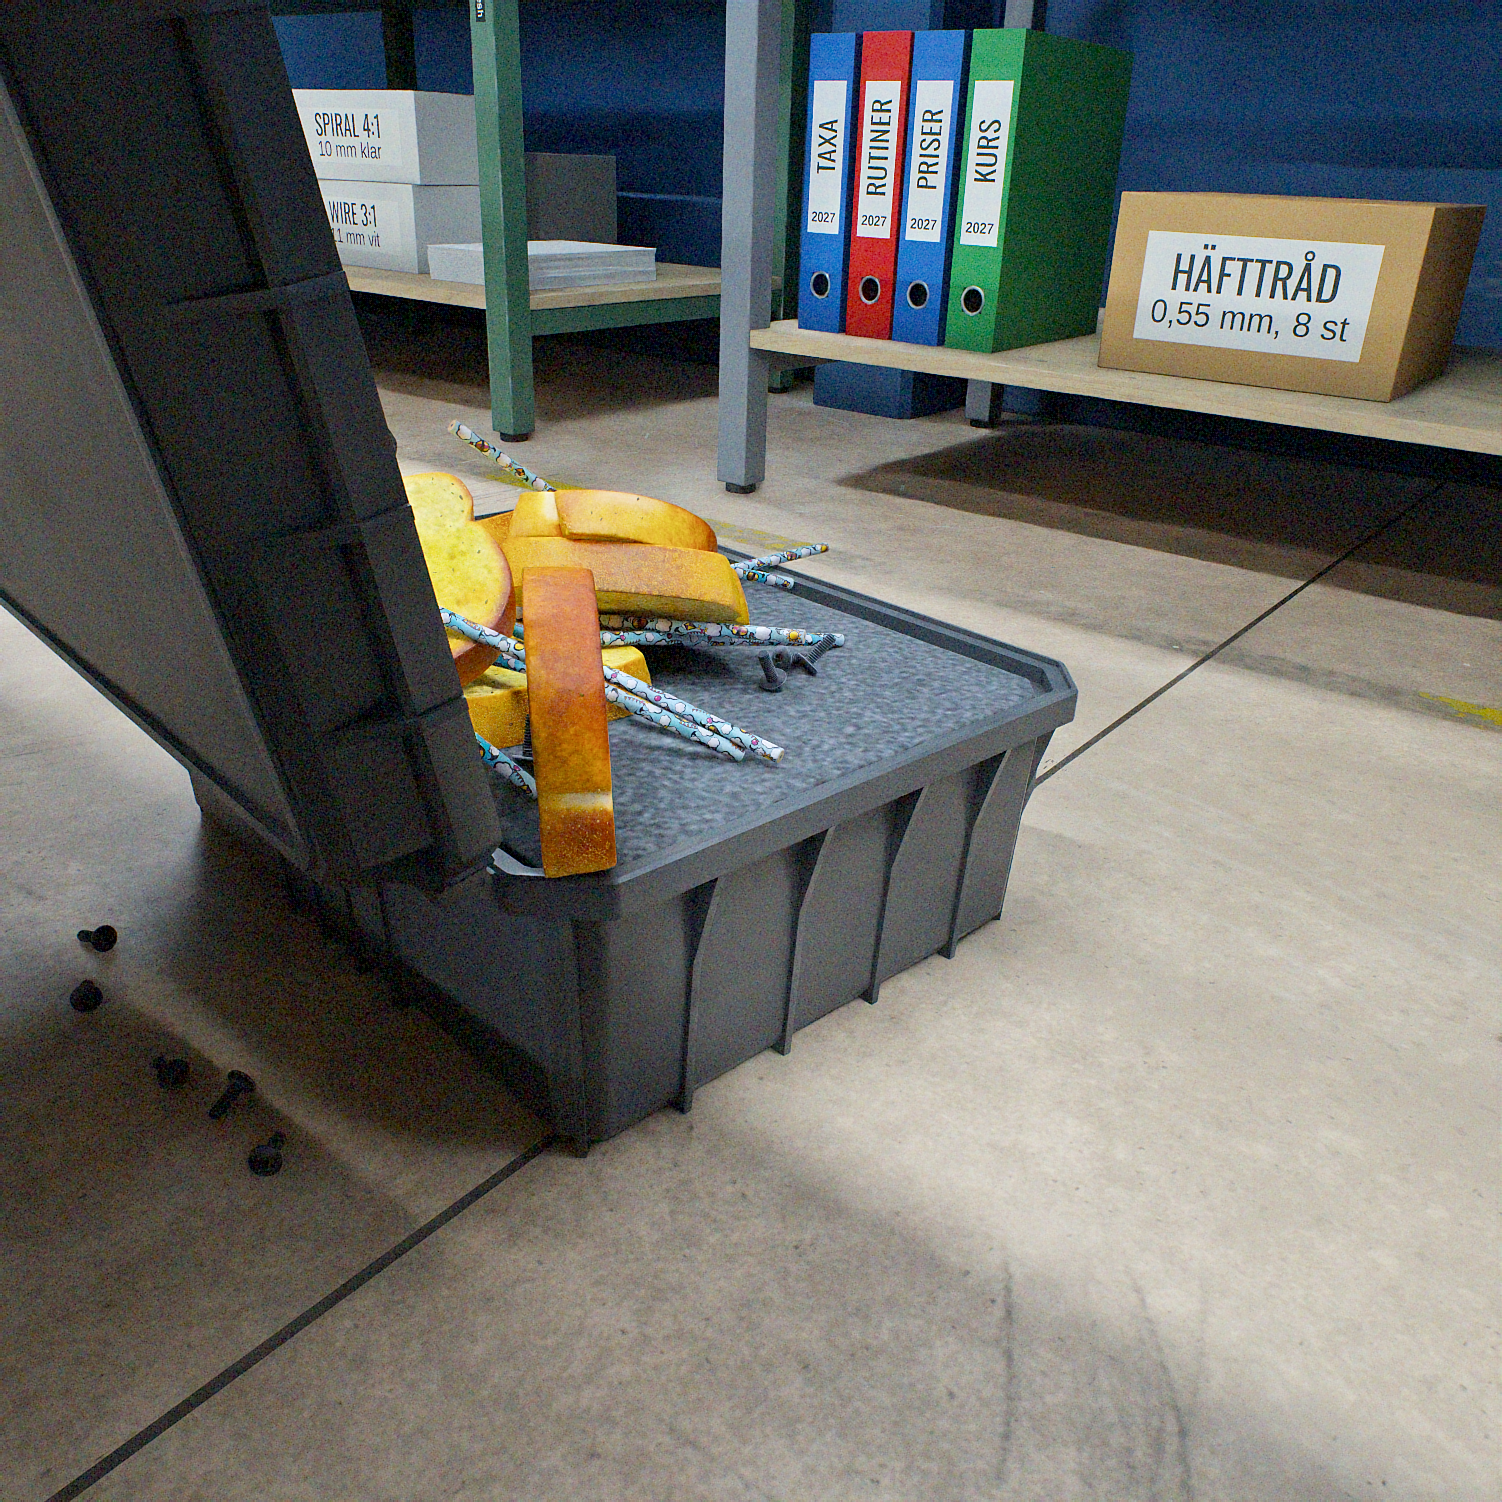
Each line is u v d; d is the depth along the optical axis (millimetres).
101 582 449
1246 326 1237
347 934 653
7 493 501
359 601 360
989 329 1394
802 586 792
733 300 1509
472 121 2006
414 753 384
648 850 492
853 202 1446
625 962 499
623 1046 519
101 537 417
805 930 579
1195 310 1260
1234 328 1244
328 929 676
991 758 622
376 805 391
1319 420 1157
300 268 309
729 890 527
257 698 366
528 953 497
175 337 308
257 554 340
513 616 569
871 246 1450
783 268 2197
